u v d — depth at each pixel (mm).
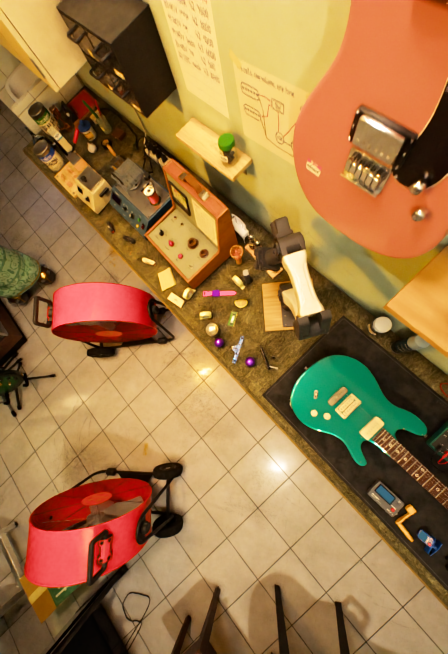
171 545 1740
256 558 1620
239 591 1606
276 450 1712
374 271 780
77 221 2455
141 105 807
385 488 862
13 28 713
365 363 964
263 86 577
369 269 792
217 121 815
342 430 881
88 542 1167
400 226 415
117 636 1679
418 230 395
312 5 395
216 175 1125
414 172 333
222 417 1828
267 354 1051
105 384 2071
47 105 1552
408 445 888
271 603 1559
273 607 1553
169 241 1128
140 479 1824
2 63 1757
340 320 1012
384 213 420
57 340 2249
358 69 296
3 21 694
